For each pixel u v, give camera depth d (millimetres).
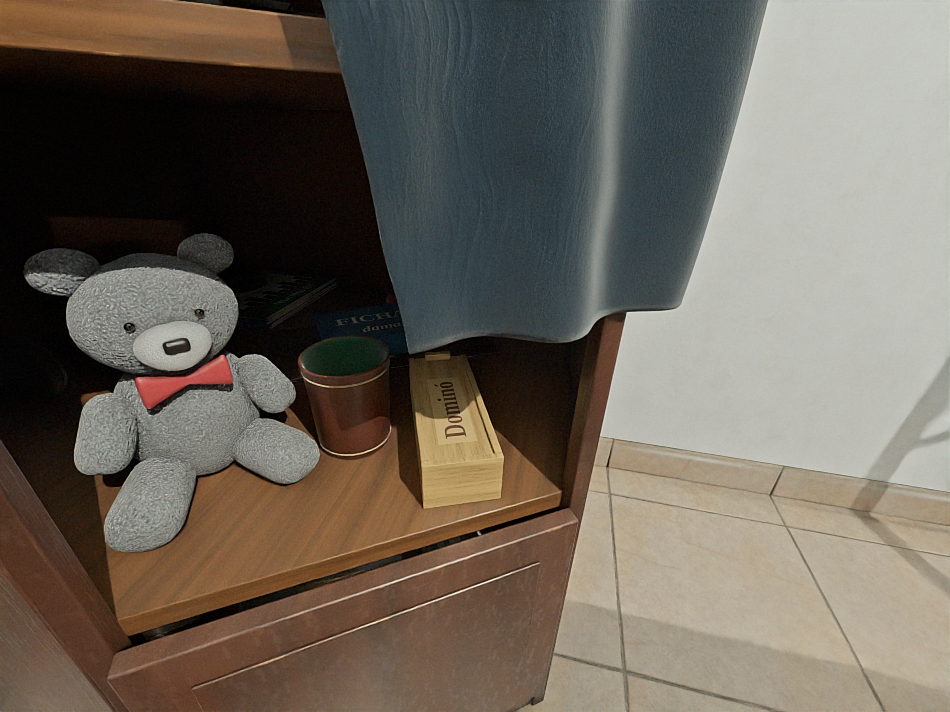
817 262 628
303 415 436
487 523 339
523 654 398
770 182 595
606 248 232
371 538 309
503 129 178
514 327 222
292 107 597
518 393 485
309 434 410
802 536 744
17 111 522
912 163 554
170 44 151
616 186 217
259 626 258
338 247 765
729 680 544
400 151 164
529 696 453
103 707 265
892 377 681
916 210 575
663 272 247
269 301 657
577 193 188
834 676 553
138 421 299
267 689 282
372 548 305
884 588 663
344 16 140
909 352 658
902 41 505
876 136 549
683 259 244
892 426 717
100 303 255
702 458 818
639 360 760
